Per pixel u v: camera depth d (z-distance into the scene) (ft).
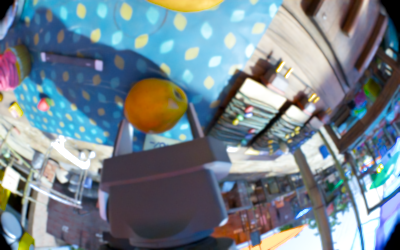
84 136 0.676
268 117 0.643
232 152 0.995
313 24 0.294
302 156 1.429
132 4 0.254
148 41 0.362
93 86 0.443
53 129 0.577
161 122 0.386
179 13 0.305
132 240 0.180
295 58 0.432
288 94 0.593
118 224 0.200
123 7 0.253
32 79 0.286
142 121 0.368
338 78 0.502
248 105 0.566
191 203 0.234
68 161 6.322
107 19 0.267
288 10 0.283
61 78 0.362
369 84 2.305
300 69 0.474
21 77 0.188
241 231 12.580
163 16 0.306
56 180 8.121
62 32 0.227
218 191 0.260
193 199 0.239
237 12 0.309
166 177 0.271
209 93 0.559
